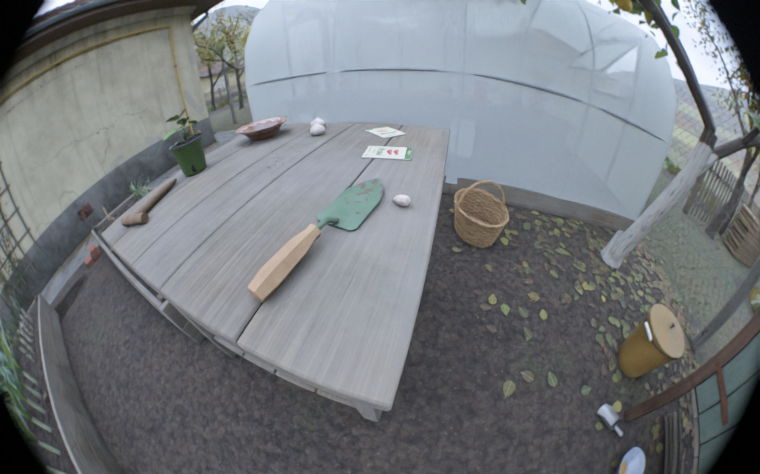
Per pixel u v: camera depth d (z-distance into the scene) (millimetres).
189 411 628
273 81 1617
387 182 432
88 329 766
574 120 1126
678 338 393
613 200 1321
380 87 1471
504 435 593
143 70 1827
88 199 1607
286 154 583
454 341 926
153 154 2576
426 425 669
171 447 474
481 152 1547
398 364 187
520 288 1108
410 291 247
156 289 254
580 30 783
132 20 1135
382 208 366
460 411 696
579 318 914
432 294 1122
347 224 330
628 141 1003
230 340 201
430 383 795
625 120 922
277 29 1382
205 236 329
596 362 715
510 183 1624
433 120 1516
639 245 1266
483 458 542
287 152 595
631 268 1096
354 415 710
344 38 1299
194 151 510
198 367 795
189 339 897
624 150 1058
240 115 6204
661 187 2392
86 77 955
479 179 1685
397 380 177
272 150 623
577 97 1023
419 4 1083
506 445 561
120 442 365
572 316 932
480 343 905
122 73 1506
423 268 271
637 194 1164
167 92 2426
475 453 562
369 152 547
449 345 913
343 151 568
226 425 623
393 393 168
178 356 816
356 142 620
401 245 301
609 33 692
